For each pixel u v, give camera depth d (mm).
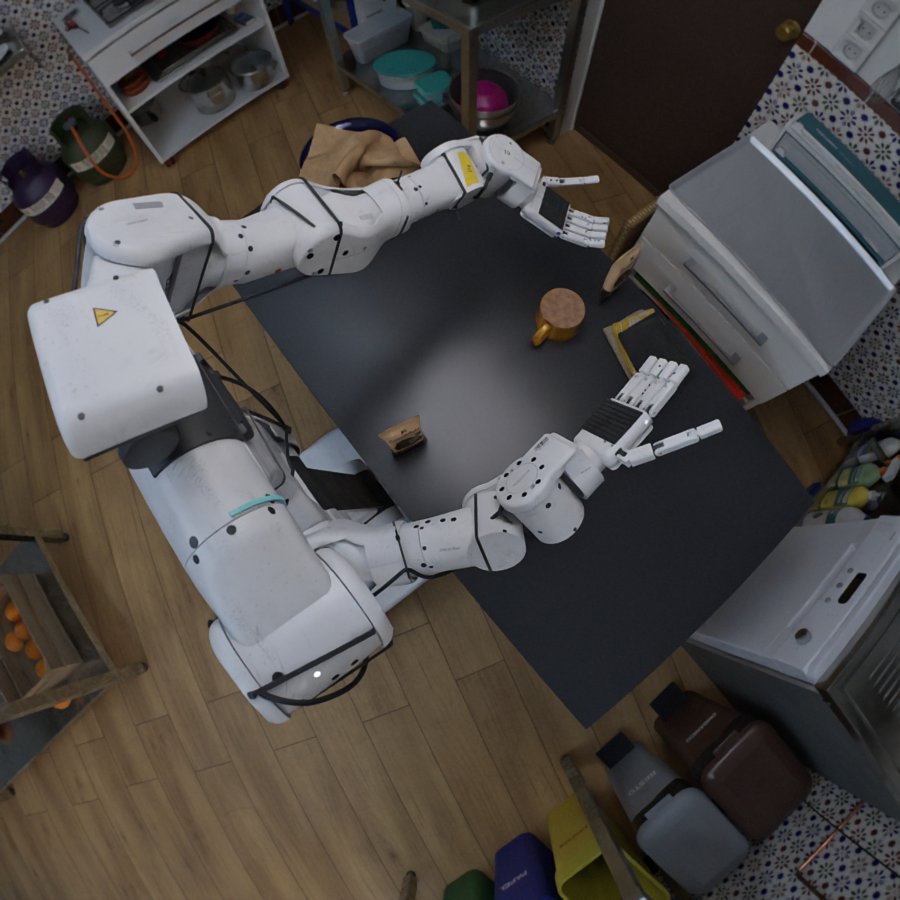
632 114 1715
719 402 1027
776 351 1164
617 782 1444
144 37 1370
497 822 1577
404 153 985
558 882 1157
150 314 294
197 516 353
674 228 1169
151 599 1702
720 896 1127
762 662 1087
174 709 1633
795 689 974
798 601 1114
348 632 395
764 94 1134
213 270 545
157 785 1577
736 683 1384
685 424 1018
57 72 1554
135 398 271
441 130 1145
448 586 1721
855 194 1001
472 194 770
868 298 1065
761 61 1125
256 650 363
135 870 1502
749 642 1151
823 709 897
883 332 1359
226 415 410
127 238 412
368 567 662
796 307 1055
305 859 1541
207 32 1675
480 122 1665
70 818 1530
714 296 1183
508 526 632
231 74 2038
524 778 1606
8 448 1798
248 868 1527
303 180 623
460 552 645
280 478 563
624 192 1989
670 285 1341
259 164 2019
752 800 1110
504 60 1874
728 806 1115
